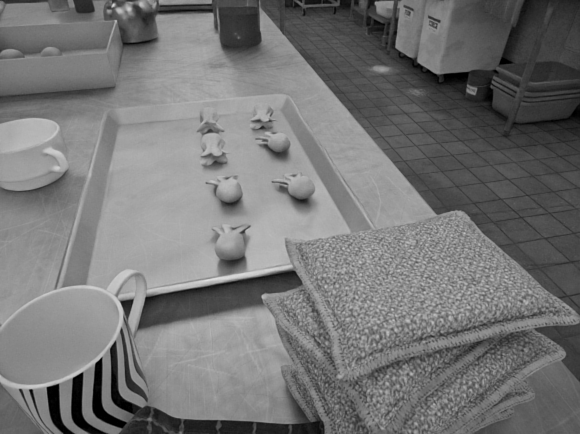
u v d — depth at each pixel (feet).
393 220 1.644
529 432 0.984
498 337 0.788
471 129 9.094
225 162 1.988
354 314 0.693
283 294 0.878
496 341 0.784
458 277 0.763
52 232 1.576
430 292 0.730
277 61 3.304
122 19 3.558
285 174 1.795
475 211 6.657
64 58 2.647
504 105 9.503
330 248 0.836
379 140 8.653
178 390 1.066
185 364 1.126
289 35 15.569
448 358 0.738
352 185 1.848
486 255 0.818
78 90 2.775
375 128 9.117
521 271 0.830
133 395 0.944
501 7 7.941
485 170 7.689
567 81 8.686
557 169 7.728
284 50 3.554
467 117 9.608
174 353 1.154
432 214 1.677
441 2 10.375
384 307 0.699
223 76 3.012
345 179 1.888
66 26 3.372
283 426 0.978
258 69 3.142
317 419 0.967
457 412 0.742
